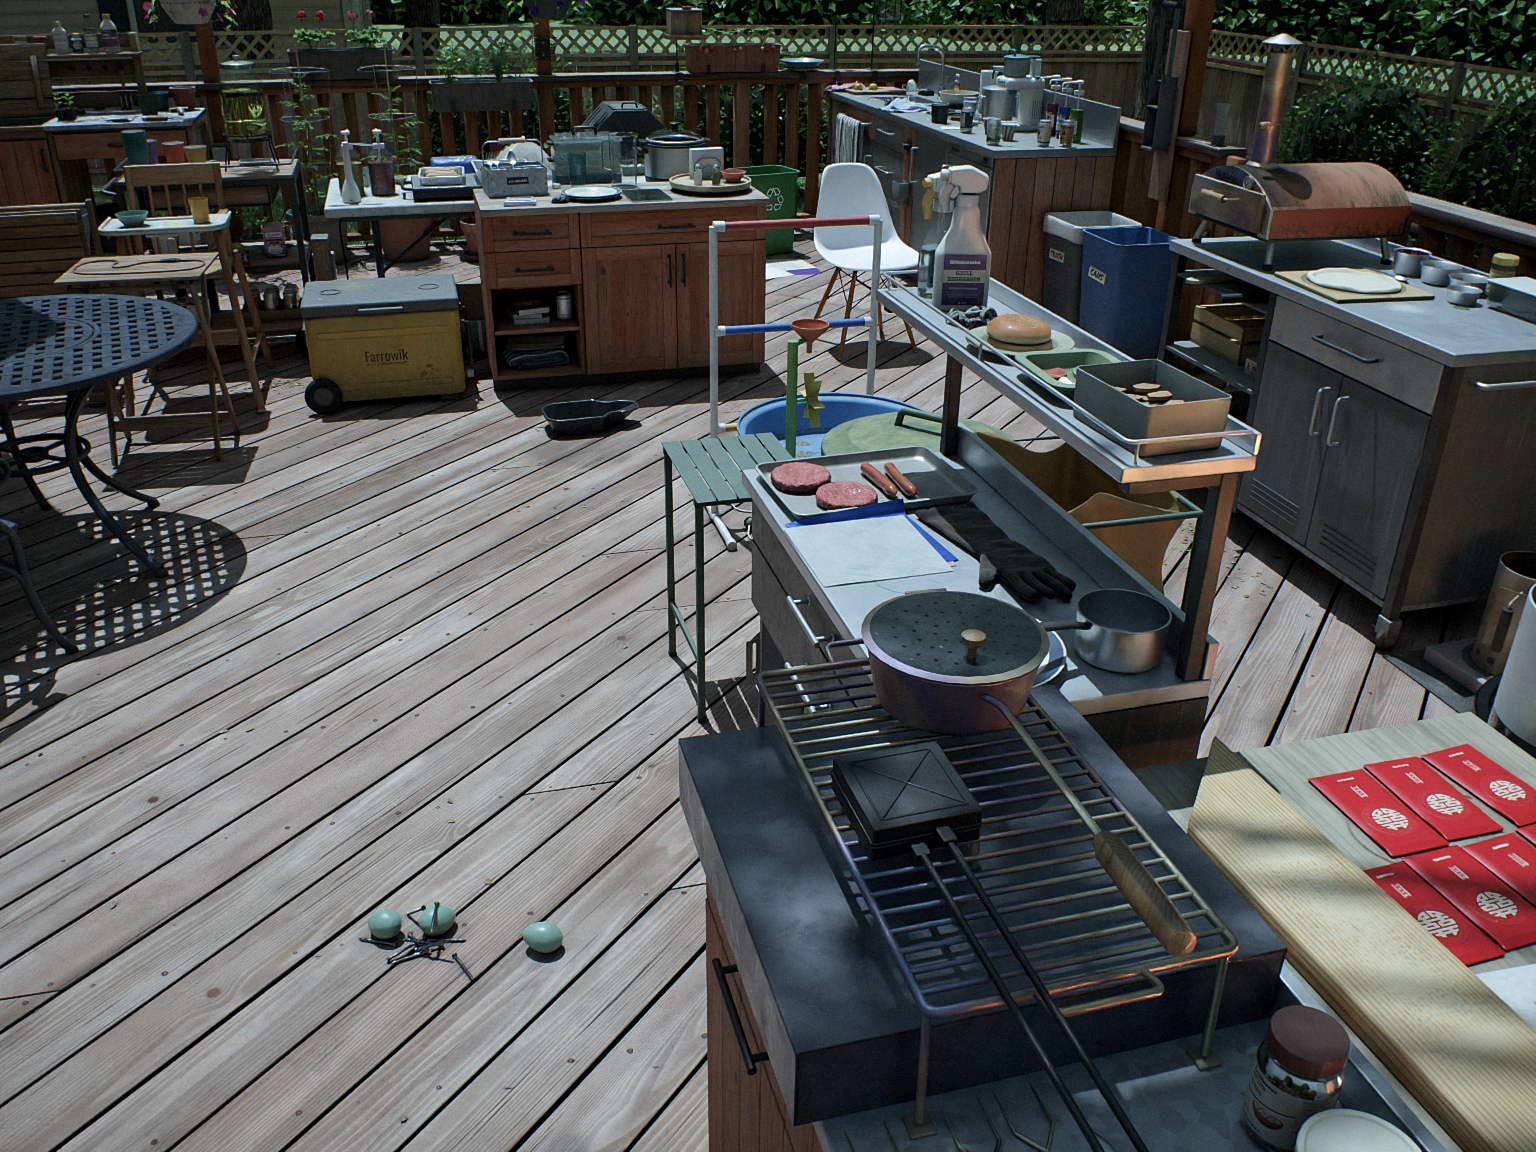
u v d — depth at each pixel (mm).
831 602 1947
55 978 2395
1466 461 3357
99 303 4083
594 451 4881
